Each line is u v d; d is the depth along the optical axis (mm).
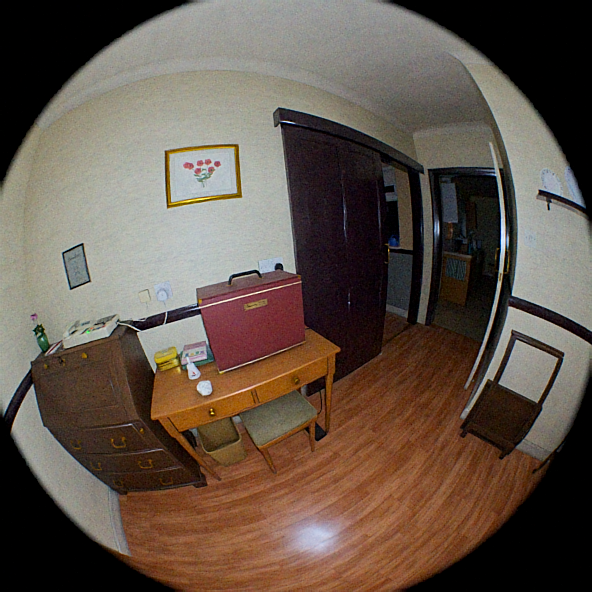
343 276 1340
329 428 1174
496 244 3526
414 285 2214
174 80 465
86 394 414
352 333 1550
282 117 808
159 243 792
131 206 663
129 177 606
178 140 668
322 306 1323
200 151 732
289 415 839
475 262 2651
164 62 309
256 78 690
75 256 534
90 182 480
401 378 1499
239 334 779
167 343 921
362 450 949
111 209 606
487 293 2844
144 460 524
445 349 1696
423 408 1121
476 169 1042
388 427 1068
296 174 983
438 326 2159
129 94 356
